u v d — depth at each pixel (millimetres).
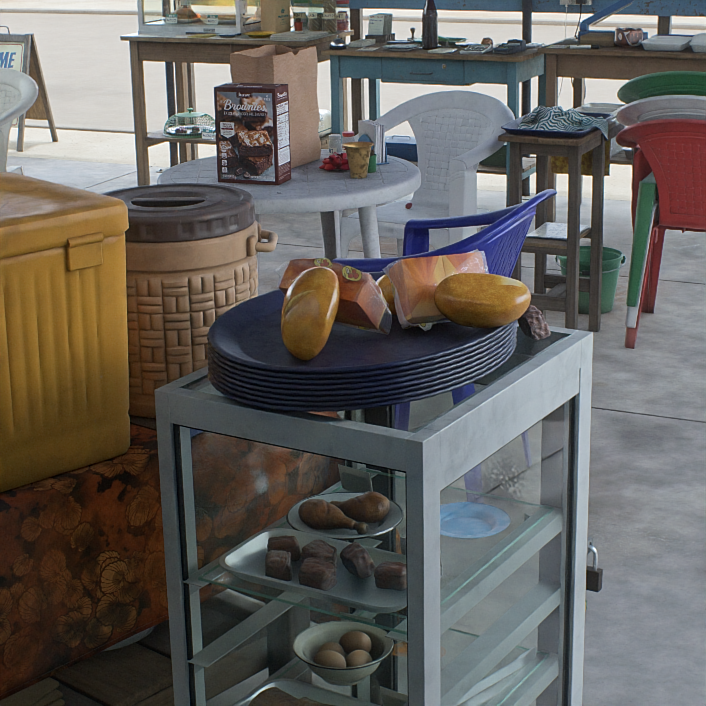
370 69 7328
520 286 2161
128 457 2480
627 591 3558
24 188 2498
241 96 4498
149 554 2527
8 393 2306
